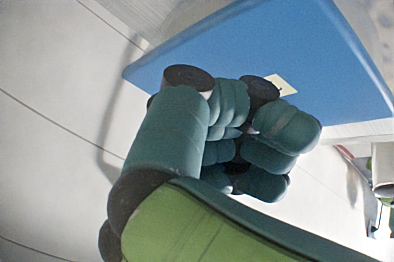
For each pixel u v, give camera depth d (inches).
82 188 11.73
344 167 38.94
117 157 13.53
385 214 61.61
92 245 11.61
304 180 29.07
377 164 21.94
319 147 32.56
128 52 14.42
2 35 8.50
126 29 14.31
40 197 9.87
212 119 2.98
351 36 4.78
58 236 10.24
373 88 5.89
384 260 62.46
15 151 9.12
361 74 5.57
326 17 4.43
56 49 10.97
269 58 5.77
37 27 10.03
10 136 8.97
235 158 4.59
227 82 3.03
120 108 13.91
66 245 10.48
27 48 9.68
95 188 12.31
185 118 2.30
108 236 2.06
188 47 5.92
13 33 8.98
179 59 6.39
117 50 13.85
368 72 5.47
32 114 9.95
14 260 8.05
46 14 10.36
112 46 13.60
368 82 5.74
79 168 11.74
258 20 4.83
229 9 4.85
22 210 9.00
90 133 12.41
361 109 6.77
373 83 5.73
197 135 2.31
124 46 14.22
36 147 10.02
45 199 10.06
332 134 14.64
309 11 4.39
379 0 6.60
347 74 5.68
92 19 12.56
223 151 4.30
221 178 4.62
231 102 2.98
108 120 13.29
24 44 9.53
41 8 10.09
